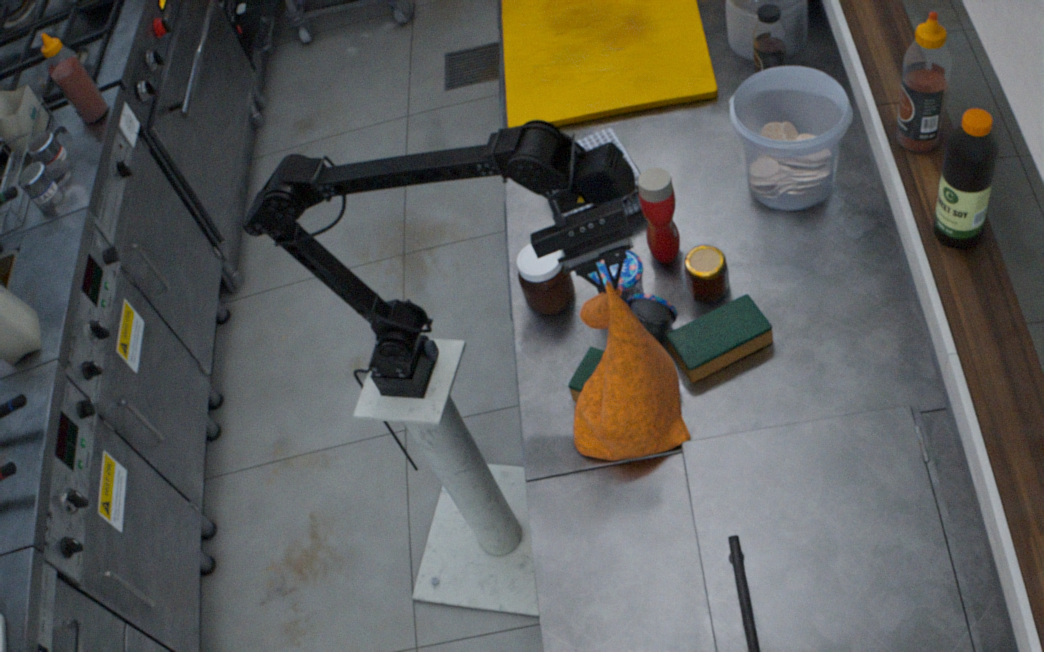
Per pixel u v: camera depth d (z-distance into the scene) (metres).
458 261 2.856
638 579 1.593
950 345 1.535
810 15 1.977
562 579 1.592
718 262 1.681
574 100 1.874
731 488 1.581
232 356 2.772
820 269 1.765
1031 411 1.501
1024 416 1.499
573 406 1.683
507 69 1.907
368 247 2.880
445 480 2.187
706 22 1.970
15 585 1.592
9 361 1.720
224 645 2.506
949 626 1.518
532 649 2.505
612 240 1.390
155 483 2.182
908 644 1.509
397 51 3.156
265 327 2.800
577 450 1.658
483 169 1.322
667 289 1.752
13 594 1.587
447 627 2.521
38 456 1.671
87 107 1.898
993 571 1.584
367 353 2.763
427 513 2.613
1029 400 1.507
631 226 1.796
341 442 2.678
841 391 1.691
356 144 3.017
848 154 1.849
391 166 1.334
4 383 1.725
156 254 2.246
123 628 1.965
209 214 2.535
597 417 1.593
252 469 2.657
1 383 1.725
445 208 2.920
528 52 1.922
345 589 2.551
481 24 3.186
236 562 2.575
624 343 1.488
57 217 1.857
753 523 1.564
